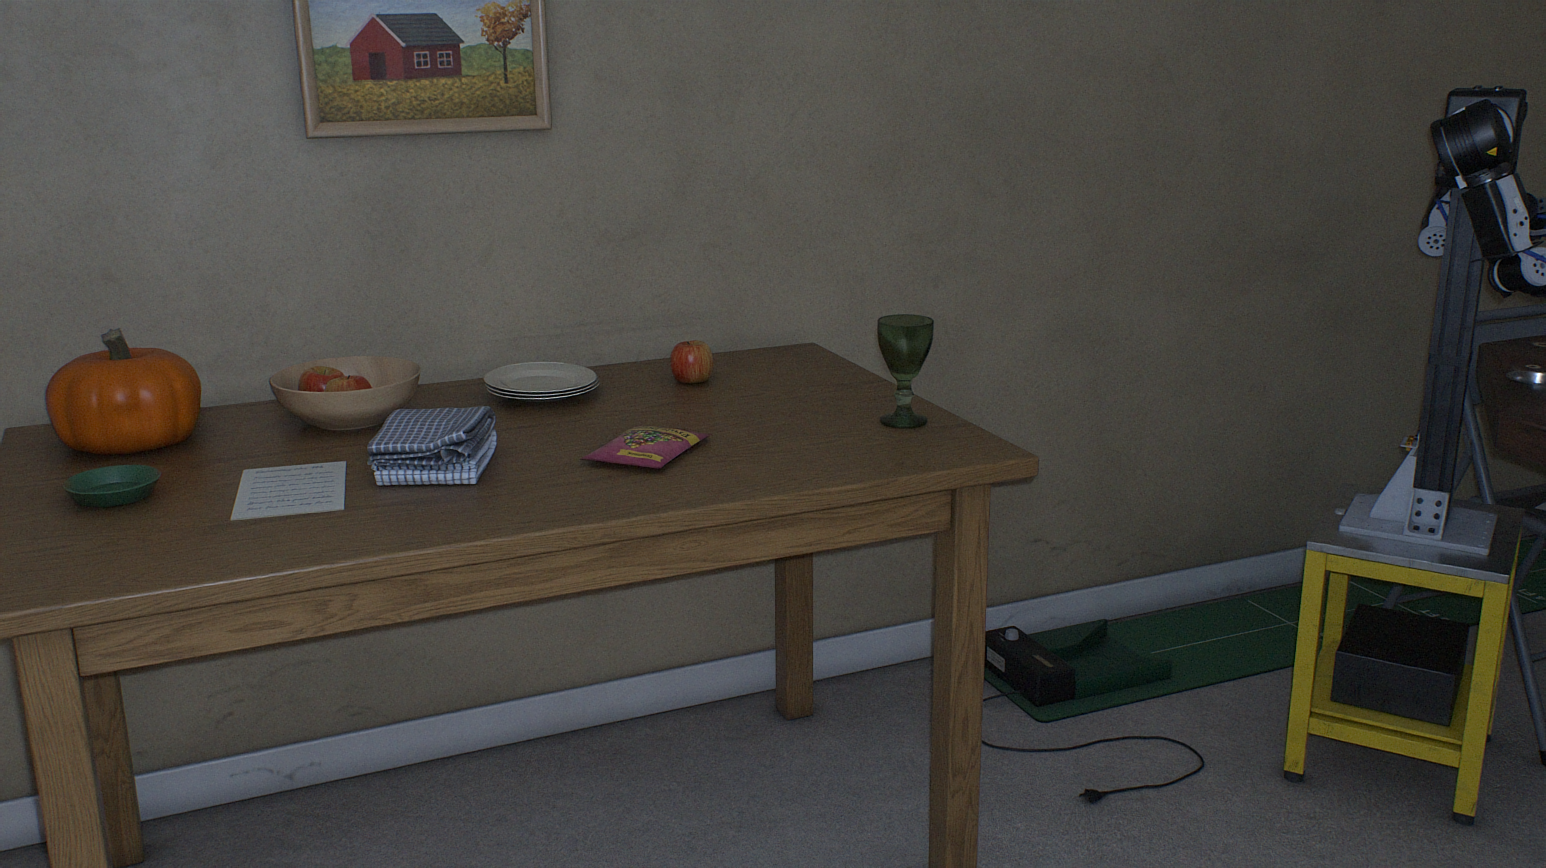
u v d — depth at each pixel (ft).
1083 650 10.359
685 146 8.679
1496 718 9.520
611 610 9.311
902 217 9.398
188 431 7.142
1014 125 9.551
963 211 9.570
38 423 7.665
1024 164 9.661
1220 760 9.002
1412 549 8.206
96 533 6.008
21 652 5.463
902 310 9.584
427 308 8.318
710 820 8.370
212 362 7.928
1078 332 10.206
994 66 9.374
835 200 9.173
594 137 8.442
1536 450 7.239
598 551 6.359
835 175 9.127
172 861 8.031
